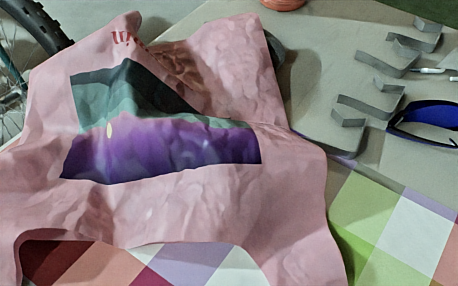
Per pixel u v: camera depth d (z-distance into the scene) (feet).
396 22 1.946
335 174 1.385
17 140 1.447
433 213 1.300
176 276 1.156
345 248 1.219
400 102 1.613
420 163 1.428
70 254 1.189
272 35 1.711
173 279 1.150
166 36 1.842
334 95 1.629
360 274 1.171
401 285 1.153
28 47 5.541
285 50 1.798
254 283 1.148
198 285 1.141
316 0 2.048
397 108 1.592
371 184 1.363
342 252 1.211
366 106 1.546
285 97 1.616
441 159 1.441
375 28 1.913
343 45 1.829
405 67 1.674
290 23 1.923
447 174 1.401
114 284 1.138
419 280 1.163
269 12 1.975
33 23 2.642
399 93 1.638
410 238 1.244
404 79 1.697
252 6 2.003
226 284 1.144
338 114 1.509
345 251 1.213
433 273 1.177
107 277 1.150
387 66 1.689
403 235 1.250
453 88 1.669
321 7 2.011
